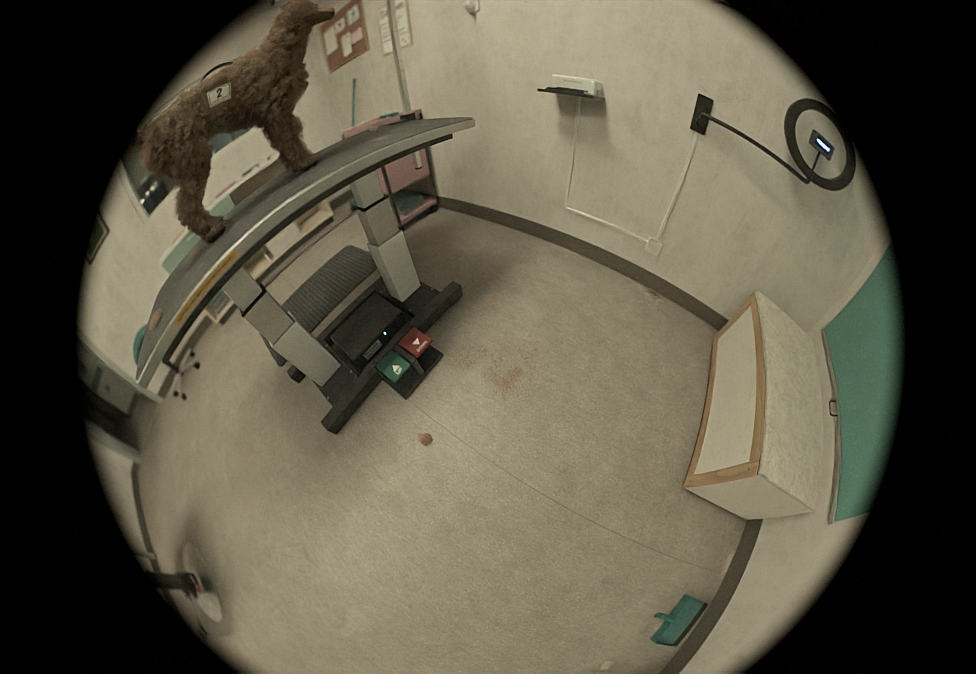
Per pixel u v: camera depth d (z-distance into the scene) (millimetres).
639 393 959
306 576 546
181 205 199
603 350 1080
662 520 663
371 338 1017
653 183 844
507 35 550
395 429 929
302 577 539
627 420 902
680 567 529
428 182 1679
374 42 703
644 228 1049
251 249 351
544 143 1008
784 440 361
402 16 502
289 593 470
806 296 534
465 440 903
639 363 1034
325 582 550
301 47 185
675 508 678
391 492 794
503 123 1017
